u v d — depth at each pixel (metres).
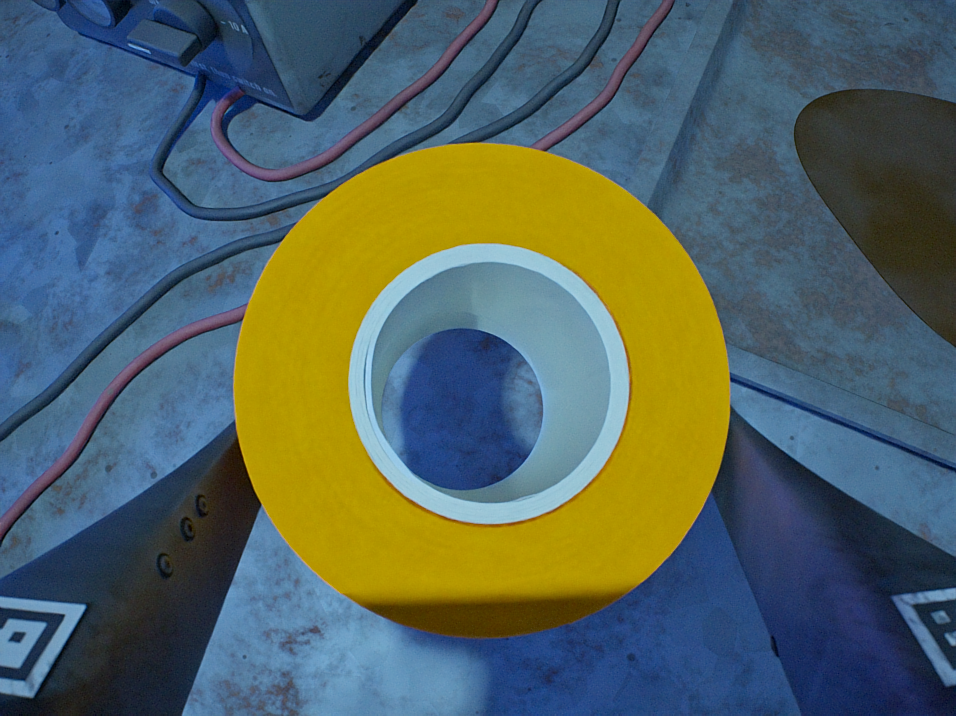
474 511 0.126
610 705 0.253
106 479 0.299
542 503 0.127
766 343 0.293
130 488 0.296
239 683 0.265
